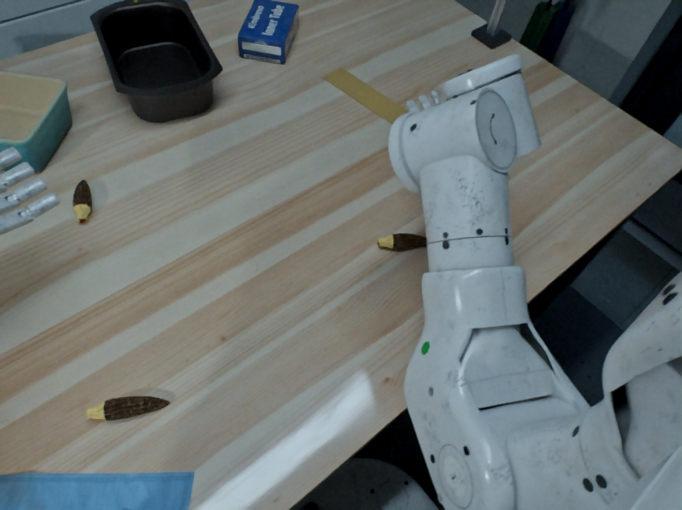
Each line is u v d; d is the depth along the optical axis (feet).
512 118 1.515
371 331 2.035
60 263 2.080
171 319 1.984
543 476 1.061
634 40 4.023
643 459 0.841
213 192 2.371
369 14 3.372
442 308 1.399
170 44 2.979
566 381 1.383
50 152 2.358
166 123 2.604
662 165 2.776
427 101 2.396
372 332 2.032
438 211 1.434
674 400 0.754
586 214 2.513
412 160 1.506
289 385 1.876
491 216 1.386
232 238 2.231
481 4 4.926
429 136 1.447
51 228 2.173
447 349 1.344
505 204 1.428
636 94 4.766
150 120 2.574
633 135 2.901
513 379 1.364
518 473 1.134
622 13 3.990
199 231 2.236
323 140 2.640
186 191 2.359
